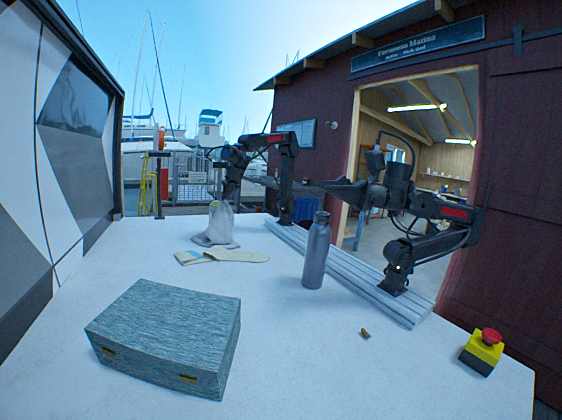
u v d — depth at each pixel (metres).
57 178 0.393
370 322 0.432
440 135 5.160
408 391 0.243
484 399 0.195
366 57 1.673
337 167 2.210
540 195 0.661
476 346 0.260
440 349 0.321
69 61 0.358
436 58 1.105
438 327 0.389
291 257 0.776
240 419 0.207
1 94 0.185
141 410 0.187
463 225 0.461
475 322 0.921
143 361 0.218
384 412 0.214
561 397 0.455
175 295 0.350
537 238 0.674
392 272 0.486
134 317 0.269
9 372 0.157
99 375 0.215
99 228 0.710
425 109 4.437
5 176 0.217
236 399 0.238
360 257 2.639
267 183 2.340
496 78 0.777
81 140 0.518
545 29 0.522
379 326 0.416
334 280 0.628
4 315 0.189
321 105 2.365
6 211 0.220
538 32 0.547
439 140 5.445
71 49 0.343
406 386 0.253
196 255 0.689
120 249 0.646
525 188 0.728
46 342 0.227
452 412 0.190
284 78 2.828
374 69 1.638
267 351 0.344
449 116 2.872
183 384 0.224
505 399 0.184
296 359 0.329
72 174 0.476
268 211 3.467
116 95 0.782
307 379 0.285
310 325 0.425
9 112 0.209
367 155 0.437
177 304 0.326
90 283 0.426
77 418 0.147
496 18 0.703
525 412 0.156
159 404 0.204
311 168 2.611
